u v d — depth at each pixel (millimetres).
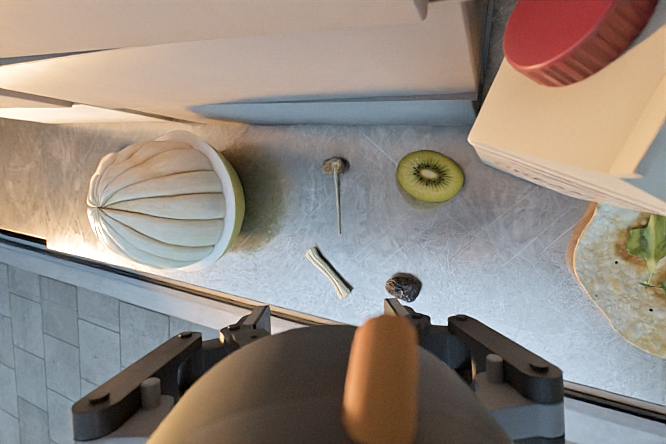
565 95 86
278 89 198
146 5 92
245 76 174
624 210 246
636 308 249
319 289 361
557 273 272
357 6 82
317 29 98
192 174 311
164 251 307
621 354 260
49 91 238
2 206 664
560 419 94
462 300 303
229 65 156
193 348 133
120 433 89
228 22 99
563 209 265
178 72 173
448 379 58
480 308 298
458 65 140
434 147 299
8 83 219
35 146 598
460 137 290
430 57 133
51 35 125
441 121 274
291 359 53
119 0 90
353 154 330
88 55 152
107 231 288
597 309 263
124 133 458
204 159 331
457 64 139
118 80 196
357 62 143
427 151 282
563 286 271
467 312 303
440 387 51
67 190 523
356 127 326
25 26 118
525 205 276
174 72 173
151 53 145
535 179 180
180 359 123
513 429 93
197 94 223
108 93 235
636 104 71
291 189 362
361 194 331
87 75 188
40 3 97
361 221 334
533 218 274
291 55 139
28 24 115
